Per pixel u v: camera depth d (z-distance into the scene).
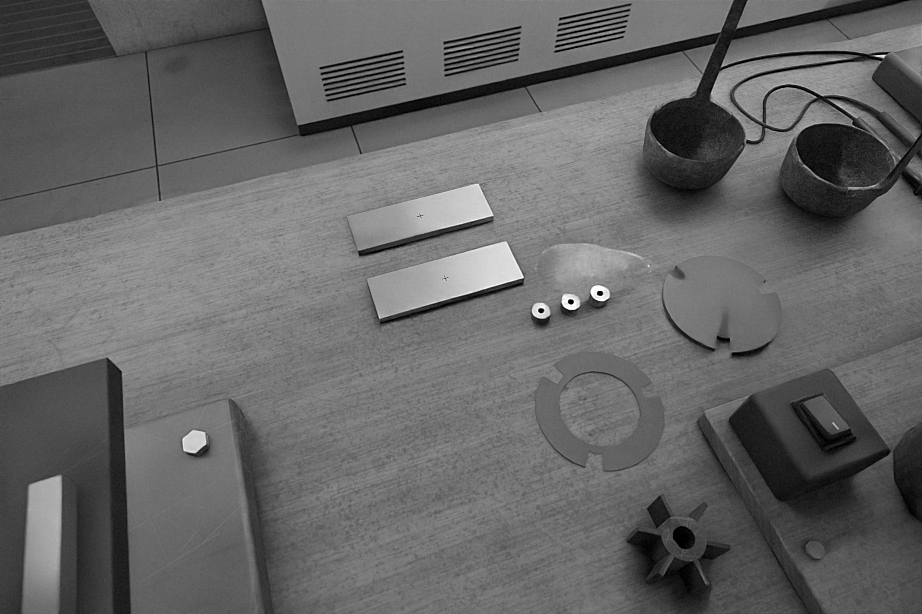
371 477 0.408
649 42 1.993
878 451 0.356
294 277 0.498
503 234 0.522
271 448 0.419
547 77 1.998
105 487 0.235
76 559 0.221
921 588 0.354
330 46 1.641
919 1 2.259
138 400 0.439
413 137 1.868
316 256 0.510
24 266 0.505
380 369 0.452
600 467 0.411
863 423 0.365
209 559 0.352
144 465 0.382
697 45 2.100
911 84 0.592
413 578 0.374
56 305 0.483
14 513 0.230
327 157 1.821
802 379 0.381
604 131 0.593
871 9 2.232
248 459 0.403
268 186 0.554
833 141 0.546
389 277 0.490
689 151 0.573
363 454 0.417
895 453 0.396
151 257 0.509
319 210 0.538
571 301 0.478
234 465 0.382
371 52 1.695
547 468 0.411
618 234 0.522
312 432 0.425
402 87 1.821
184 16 2.056
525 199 0.544
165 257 0.509
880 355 0.437
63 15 2.221
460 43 1.765
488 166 0.567
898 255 0.509
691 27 2.000
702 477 0.408
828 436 0.352
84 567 0.219
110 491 0.234
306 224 0.529
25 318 0.477
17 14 2.225
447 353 0.459
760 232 0.523
